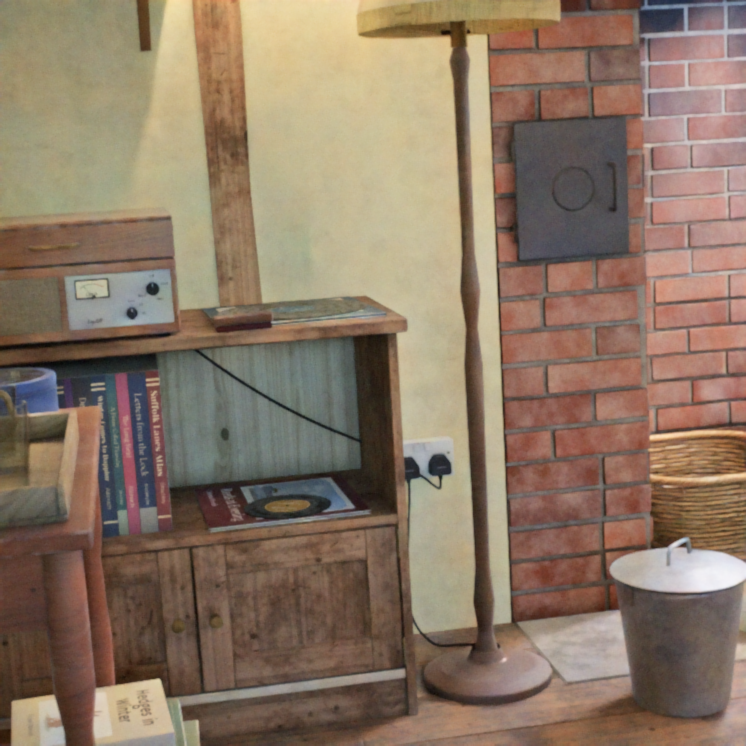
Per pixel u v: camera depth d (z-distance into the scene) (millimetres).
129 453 2540
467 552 3106
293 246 2919
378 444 2741
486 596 2785
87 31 2769
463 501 3084
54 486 1387
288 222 2909
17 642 2511
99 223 2385
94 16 2767
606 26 2965
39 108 2776
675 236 3920
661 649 2566
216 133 2843
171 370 2872
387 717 2673
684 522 3316
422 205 2957
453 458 3024
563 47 2955
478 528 2766
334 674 2631
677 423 4012
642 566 2617
